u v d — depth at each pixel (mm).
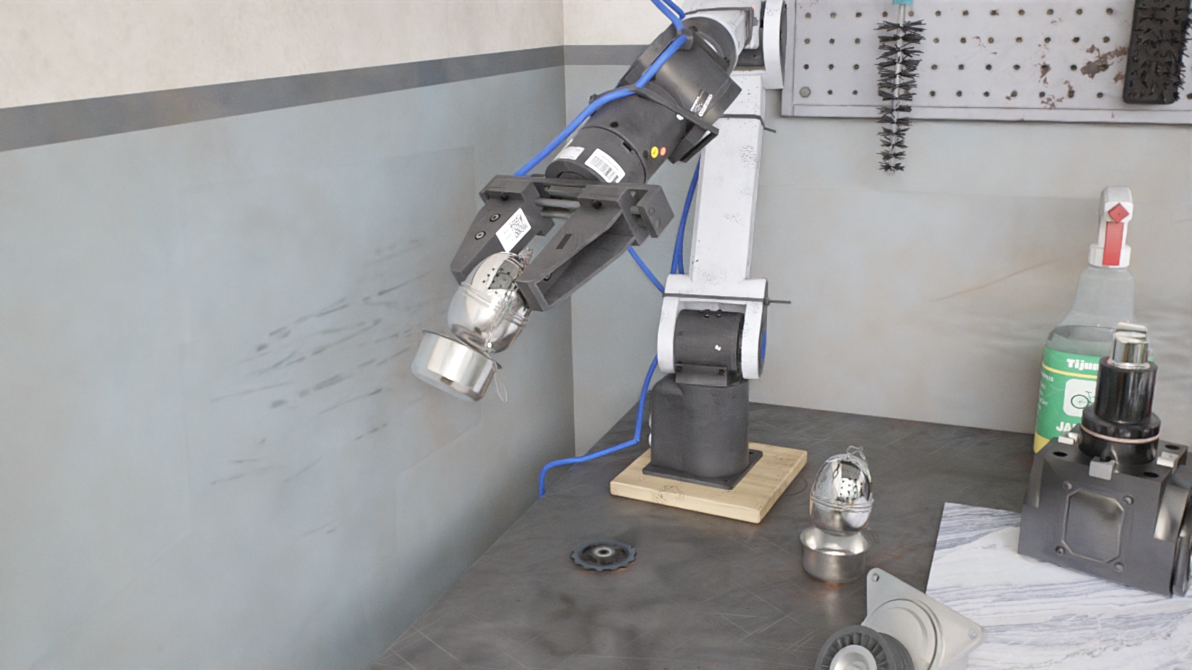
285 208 793
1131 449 815
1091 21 1008
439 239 1004
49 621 629
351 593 921
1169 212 1045
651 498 999
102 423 652
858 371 1202
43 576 622
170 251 691
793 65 1119
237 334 757
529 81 1149
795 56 1115
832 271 1182
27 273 593
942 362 1166
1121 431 813
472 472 1110
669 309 997
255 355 777
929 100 1080
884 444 1120
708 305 1027
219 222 730
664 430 1023
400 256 945
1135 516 806
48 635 629
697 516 974
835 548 896
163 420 699
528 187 730
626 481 1014
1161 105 1007
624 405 1323
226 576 770
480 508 1134
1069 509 836
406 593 1008
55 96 600
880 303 1172
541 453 1269
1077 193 1071
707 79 765
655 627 803
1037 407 1143
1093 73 1020
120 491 670
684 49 758
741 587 855
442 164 997
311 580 866
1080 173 1065
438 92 979
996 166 1091
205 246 720
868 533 936
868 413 1212
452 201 1020
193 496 731
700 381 994
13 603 605
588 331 1312
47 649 629
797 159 1162
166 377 698
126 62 644
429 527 1037
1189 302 1061
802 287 1199
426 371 663
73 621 645
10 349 588
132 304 665
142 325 675
